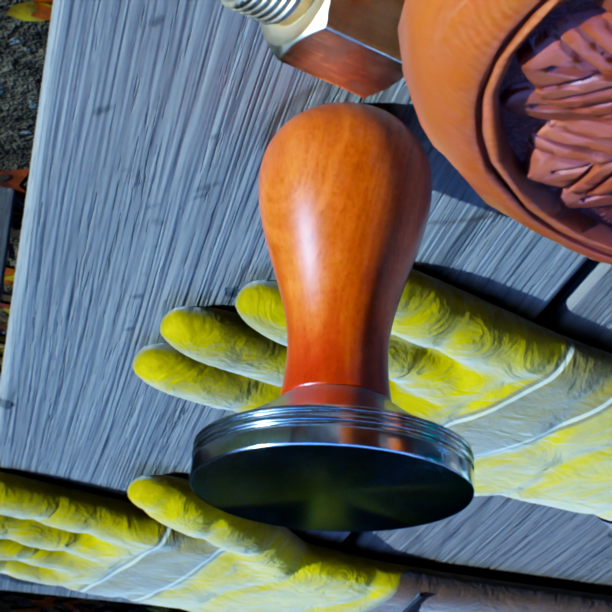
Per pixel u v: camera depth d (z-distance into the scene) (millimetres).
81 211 429
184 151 398
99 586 705
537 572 716
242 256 449
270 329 457
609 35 171
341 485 340
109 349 512
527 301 466
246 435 323
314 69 315
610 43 172
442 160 396
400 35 189
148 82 371
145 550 655
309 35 305
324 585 684
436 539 678
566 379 478
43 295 478
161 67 365
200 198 420
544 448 519
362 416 320
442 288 446
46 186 418
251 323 457
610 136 189
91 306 483
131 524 639
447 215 422
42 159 405
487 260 444
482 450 524
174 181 412
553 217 206
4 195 2131
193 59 361
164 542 648
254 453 324
